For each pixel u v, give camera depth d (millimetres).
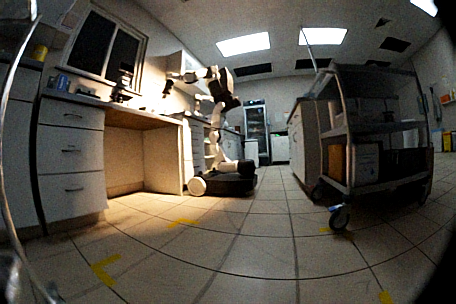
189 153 1651
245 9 1793
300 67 3518
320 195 940
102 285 247
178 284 343
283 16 1824
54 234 394
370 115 486
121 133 1438
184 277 382
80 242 438
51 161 435
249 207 1073
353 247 327
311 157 1099
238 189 1356
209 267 443
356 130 498
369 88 625
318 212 766
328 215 682
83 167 608
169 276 380
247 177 1413
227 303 260
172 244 604
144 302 235
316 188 956
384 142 752
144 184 1695
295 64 3404
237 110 4776
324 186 1022
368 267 183
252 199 1257
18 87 239
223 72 1583
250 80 4621
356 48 1999
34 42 413
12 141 233
